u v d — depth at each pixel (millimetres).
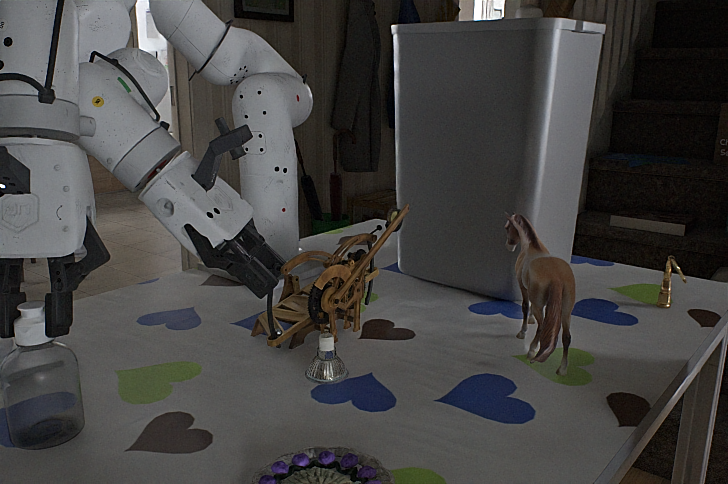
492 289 969
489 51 892
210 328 862
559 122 908
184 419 638
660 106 2453
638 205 2385
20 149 565
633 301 972
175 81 2632
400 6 3557
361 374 734
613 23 2418
